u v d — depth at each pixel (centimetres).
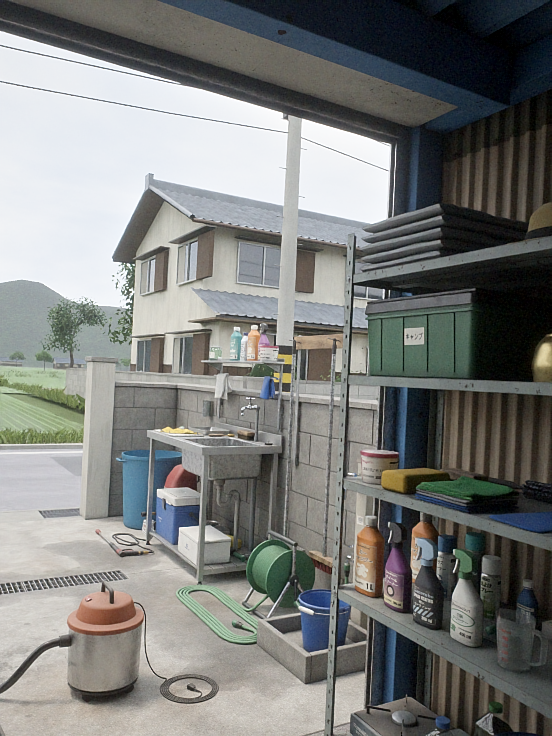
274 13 157.5
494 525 155.9
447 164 239.1
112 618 247.8
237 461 397.3
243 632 318.6
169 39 181.3
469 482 185.7
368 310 208.3
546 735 192.9
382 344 203.3
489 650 168.0
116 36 185.1
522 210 207.1
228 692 257.9
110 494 553.3
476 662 160.3
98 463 543.2
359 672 281.0
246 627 320.7
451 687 226.9
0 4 168.5
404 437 233.5
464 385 166.5
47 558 425.3
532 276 198.8
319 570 369.8
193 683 263.9
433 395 235.5
